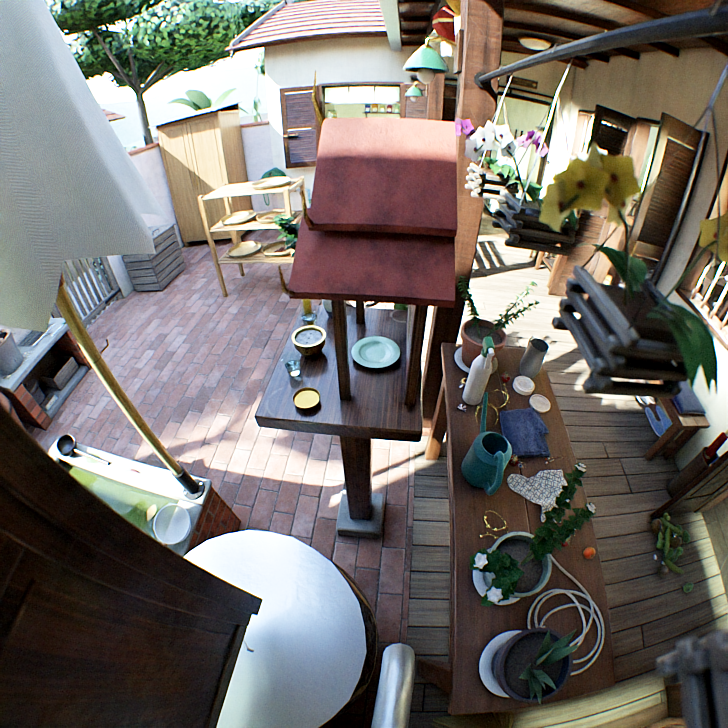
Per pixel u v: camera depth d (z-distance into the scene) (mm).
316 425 664
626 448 1804
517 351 1317
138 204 529
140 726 182
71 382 2189
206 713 329
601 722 673
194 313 2978
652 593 1088
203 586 350
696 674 66
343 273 460
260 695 490
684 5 515
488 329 1207
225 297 3178
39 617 123
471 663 531
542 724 747
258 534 829
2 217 252
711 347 167
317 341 784
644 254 1848
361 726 834
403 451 1884
